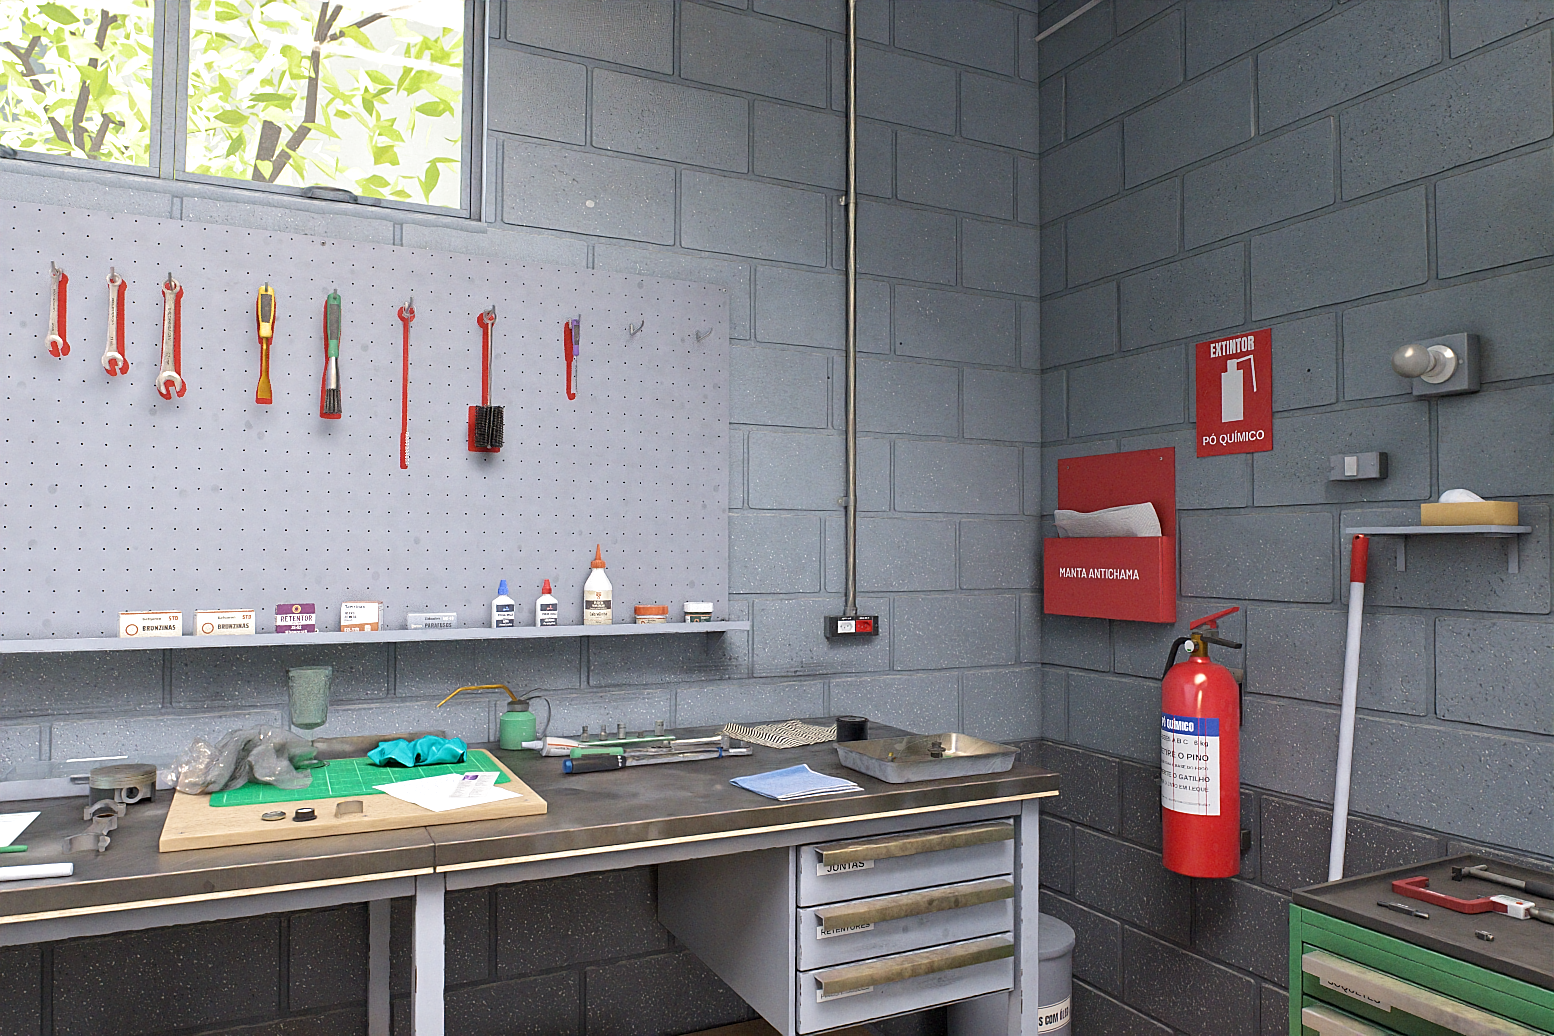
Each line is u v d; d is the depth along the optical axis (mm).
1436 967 1398
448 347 2181
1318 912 1561
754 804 1677
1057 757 2805
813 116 2599
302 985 2049
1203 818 2169
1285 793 2184
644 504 2361
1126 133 2614
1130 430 2594
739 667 2476
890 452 2677
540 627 2131
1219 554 2343
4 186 1865
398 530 2130
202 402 1980
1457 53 1880
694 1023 2405
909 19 2731
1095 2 2706
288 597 2037
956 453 2763
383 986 2058
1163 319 2499
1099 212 2695
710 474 2433
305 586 2051
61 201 1903
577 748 2004
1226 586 2324
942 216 2761
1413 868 1721
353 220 2125
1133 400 2582
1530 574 1760
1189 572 2418
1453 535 1878
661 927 2376
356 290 2105
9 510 1842
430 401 2163
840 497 2604
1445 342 1855
